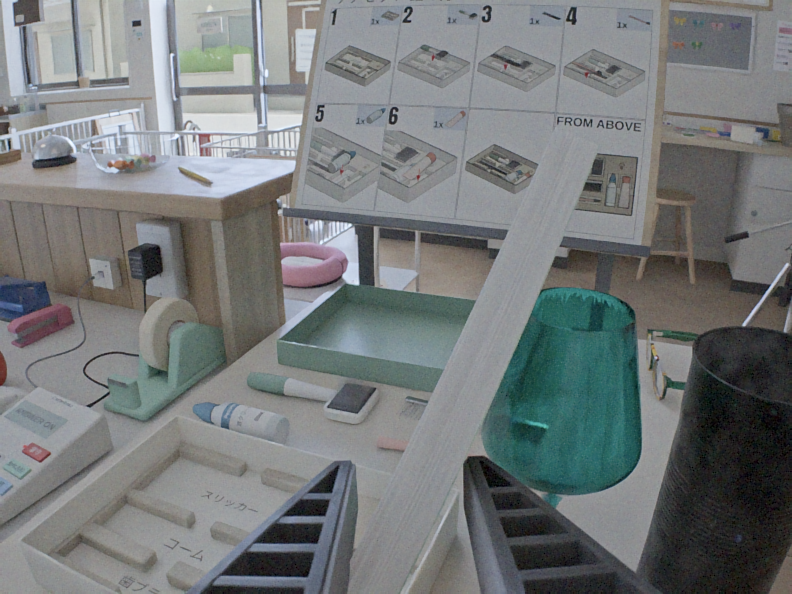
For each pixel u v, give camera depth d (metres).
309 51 4.336
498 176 0.699
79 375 0.819
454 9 0.721
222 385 0.721
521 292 0.144
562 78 0.674
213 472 0.561
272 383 0.693
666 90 3.315
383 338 0.826
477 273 3.361
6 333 0.942
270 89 4.556
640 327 2.702
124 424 0.711
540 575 0.093
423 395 0.698
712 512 0.336
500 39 0.700
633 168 0.645
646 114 0.640
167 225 0.905
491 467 0.144
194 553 0.464
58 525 0.447
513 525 0.117
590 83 0.662
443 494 0.131
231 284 0.791
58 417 0.636
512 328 0.142
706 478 0.336
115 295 1.044
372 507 0.501
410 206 0.737
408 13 0.743
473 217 0.709
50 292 1.109
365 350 0.795
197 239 0.924
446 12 0.725
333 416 0.649
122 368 0.839
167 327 0.764
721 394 0.320
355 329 0.853
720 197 3.371
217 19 4.460
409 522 0.129
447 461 0.133
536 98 0.685
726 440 0.321
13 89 5.373
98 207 0.819
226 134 3.026
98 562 0.447
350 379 0.733
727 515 0.329
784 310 2.841
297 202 0.793
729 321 2.738
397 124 0.745
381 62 0.755
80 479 0.612
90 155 1.096
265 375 0.701
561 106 0.674
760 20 2.960
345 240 3.937
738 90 3.148
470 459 0.150
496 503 0.129
